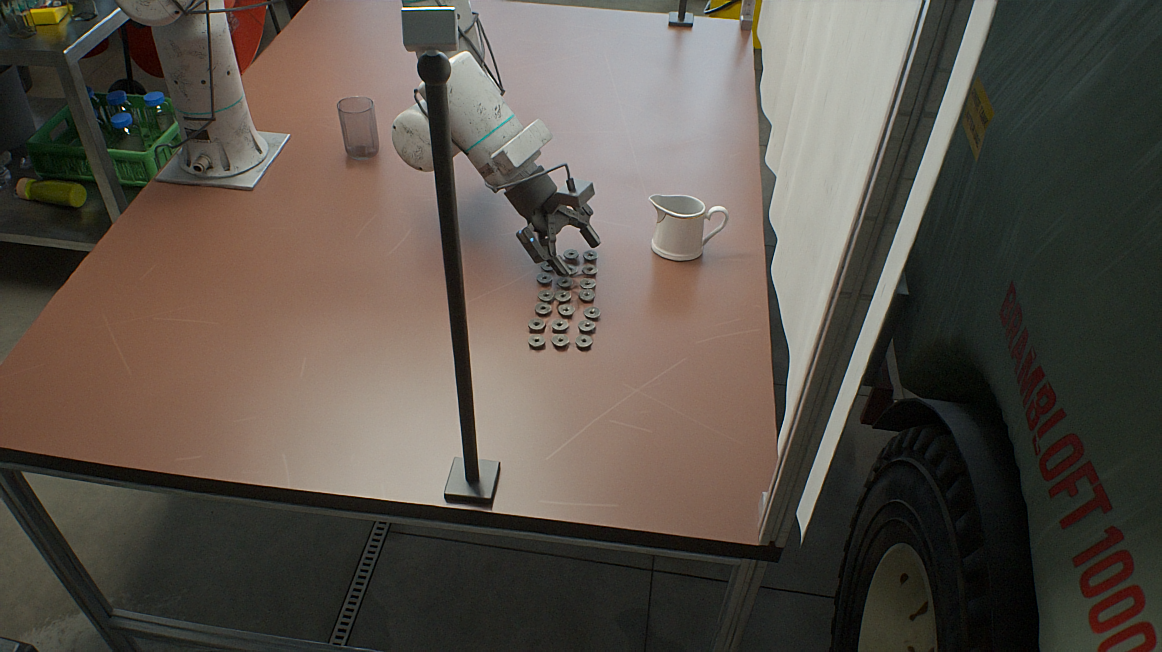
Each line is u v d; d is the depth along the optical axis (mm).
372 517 1100
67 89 1842
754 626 1721
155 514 1867
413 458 1099
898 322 1534
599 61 1939
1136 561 704
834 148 1078
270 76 1837
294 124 1694
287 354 1229
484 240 1441
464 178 1576
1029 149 995
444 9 656
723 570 1812
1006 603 899
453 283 835
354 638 1677
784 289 1313
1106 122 885
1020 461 905
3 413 1128
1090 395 811
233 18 3174
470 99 1254
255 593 1739
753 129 1738
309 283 1344
